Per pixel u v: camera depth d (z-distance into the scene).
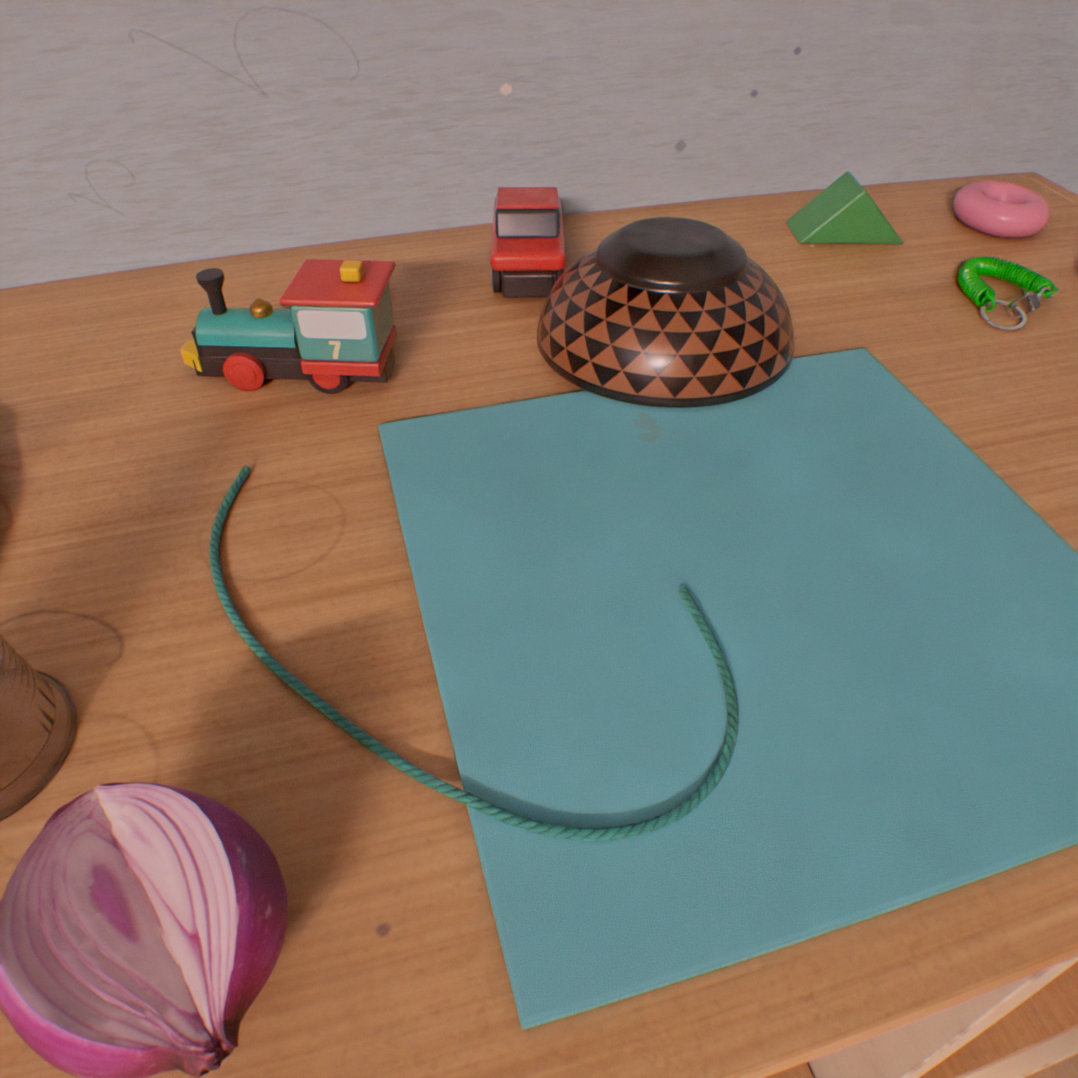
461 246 0.572
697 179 0.626
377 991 0.226
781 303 0.438
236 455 0.402
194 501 0.377
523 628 0.317
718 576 0.337
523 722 0.287
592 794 0.267
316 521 0.367
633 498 0.372
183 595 0.335
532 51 0.532
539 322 0.466
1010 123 0.664
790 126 0.616
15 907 0.187
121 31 0.460
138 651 0.313
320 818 0.265
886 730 0.284
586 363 0.424
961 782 0.269
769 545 0.350
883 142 0.646
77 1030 0.172
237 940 0.189
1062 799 0.263
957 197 0.605
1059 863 0.252
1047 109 0.664
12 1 0.434
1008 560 0.344
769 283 0.439
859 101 0.617
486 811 0.258
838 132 0.630
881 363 0.464
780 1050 0.215
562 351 0.435
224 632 0.321
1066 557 0.345
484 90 0.541
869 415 0.420
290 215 0.561
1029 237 0.595
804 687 0.297
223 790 0.271
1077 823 0.257
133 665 0.309
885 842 0.254
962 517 0.364
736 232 0.591
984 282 0.513
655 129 0.590
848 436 0.407
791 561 0.344
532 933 0.234
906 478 0.383
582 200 0.613
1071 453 0.405
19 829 0.260
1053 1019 0.455
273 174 0.540
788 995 0.226
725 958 0.229
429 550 0.348
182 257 0.559
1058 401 0.439
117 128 0.494
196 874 0.197
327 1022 0.220
